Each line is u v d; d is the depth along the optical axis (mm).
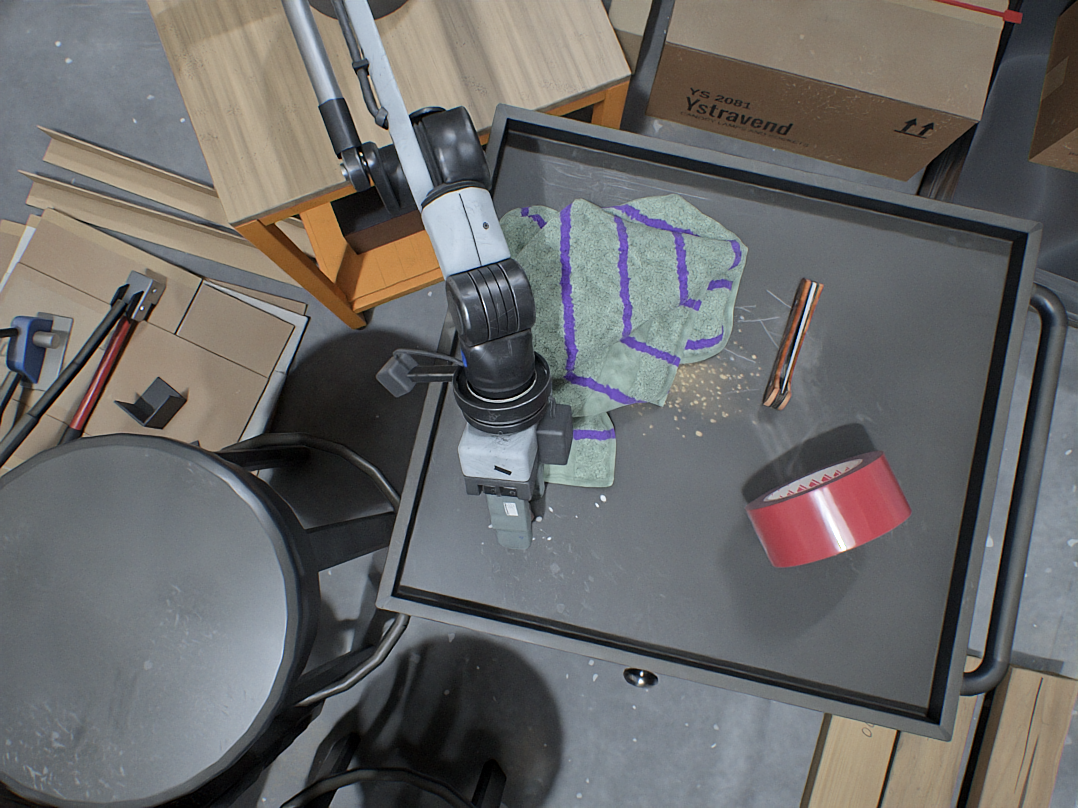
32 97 1540
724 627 704
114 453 732
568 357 664
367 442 1483
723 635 703
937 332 728
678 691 1446
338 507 1473
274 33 909
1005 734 1367
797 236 735
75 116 1537
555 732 1438
